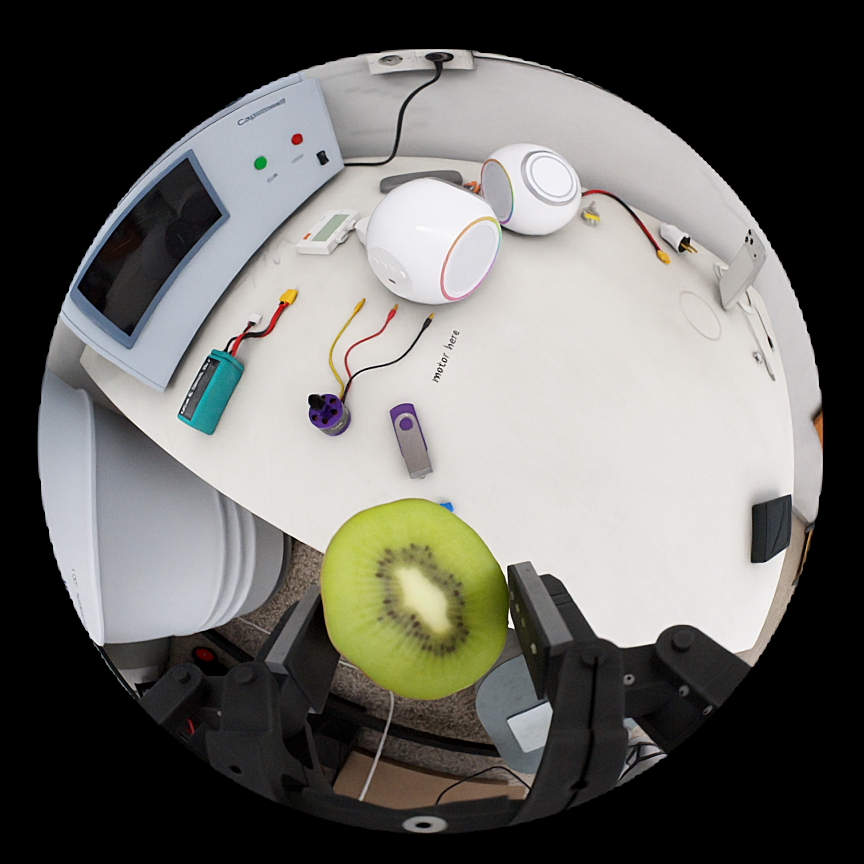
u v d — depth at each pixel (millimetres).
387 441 234
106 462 292
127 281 153
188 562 437
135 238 133
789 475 181
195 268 235
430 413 238
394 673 62
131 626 271
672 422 219
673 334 242
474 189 314
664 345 240
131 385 290
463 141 334
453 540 87
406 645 67
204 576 479
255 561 654
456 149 354
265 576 714
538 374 240
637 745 205
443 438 231
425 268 195
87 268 84
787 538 142
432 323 261
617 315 252
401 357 249
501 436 228
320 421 216
